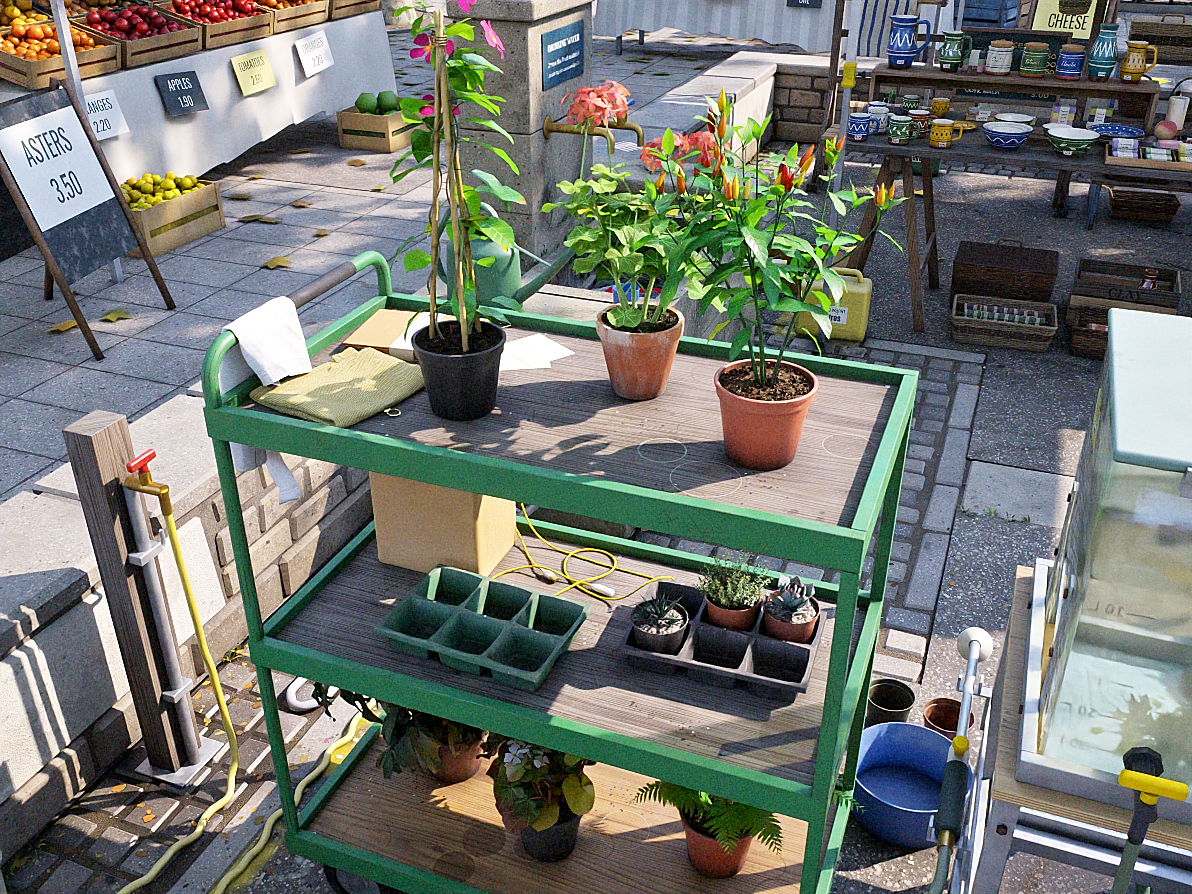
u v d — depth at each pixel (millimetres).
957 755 1627
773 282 1324
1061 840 1812
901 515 3351
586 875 1948
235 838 2274
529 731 1646
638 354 1593
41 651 2200
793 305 1374
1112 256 5405
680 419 1597
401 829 2038
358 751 2185
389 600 1917
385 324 1858
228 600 2763
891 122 4217
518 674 1679
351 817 2063
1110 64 4343
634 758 1591
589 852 1992
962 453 3687
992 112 4573
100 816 2335
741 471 1467
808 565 3135
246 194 6283
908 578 3080
